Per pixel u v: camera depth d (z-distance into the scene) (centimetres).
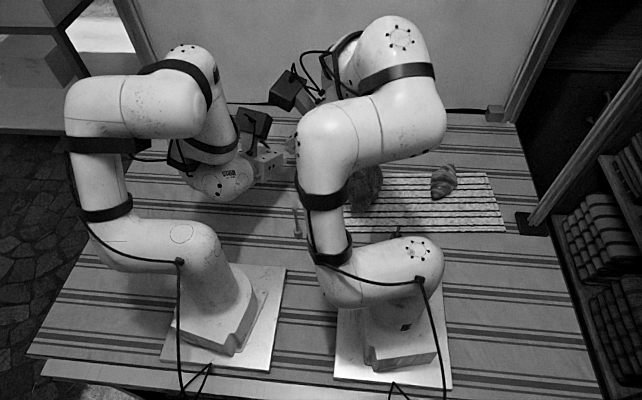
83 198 49.0
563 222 164.8
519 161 99.2
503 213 89.2
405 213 89.4
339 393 66.7
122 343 72.7
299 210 91.2
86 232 185.4
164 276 81.3
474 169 97.9
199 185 69.2
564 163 154.1
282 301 77.1
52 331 74.5
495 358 69.3
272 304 74.9
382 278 47.9
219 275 58.0
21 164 215.5
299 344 71.8
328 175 40.2
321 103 68.7
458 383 66.9
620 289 128.8
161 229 52.4
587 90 126.8
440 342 69.6
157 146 106.4
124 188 54.1
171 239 51.5
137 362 70.5
